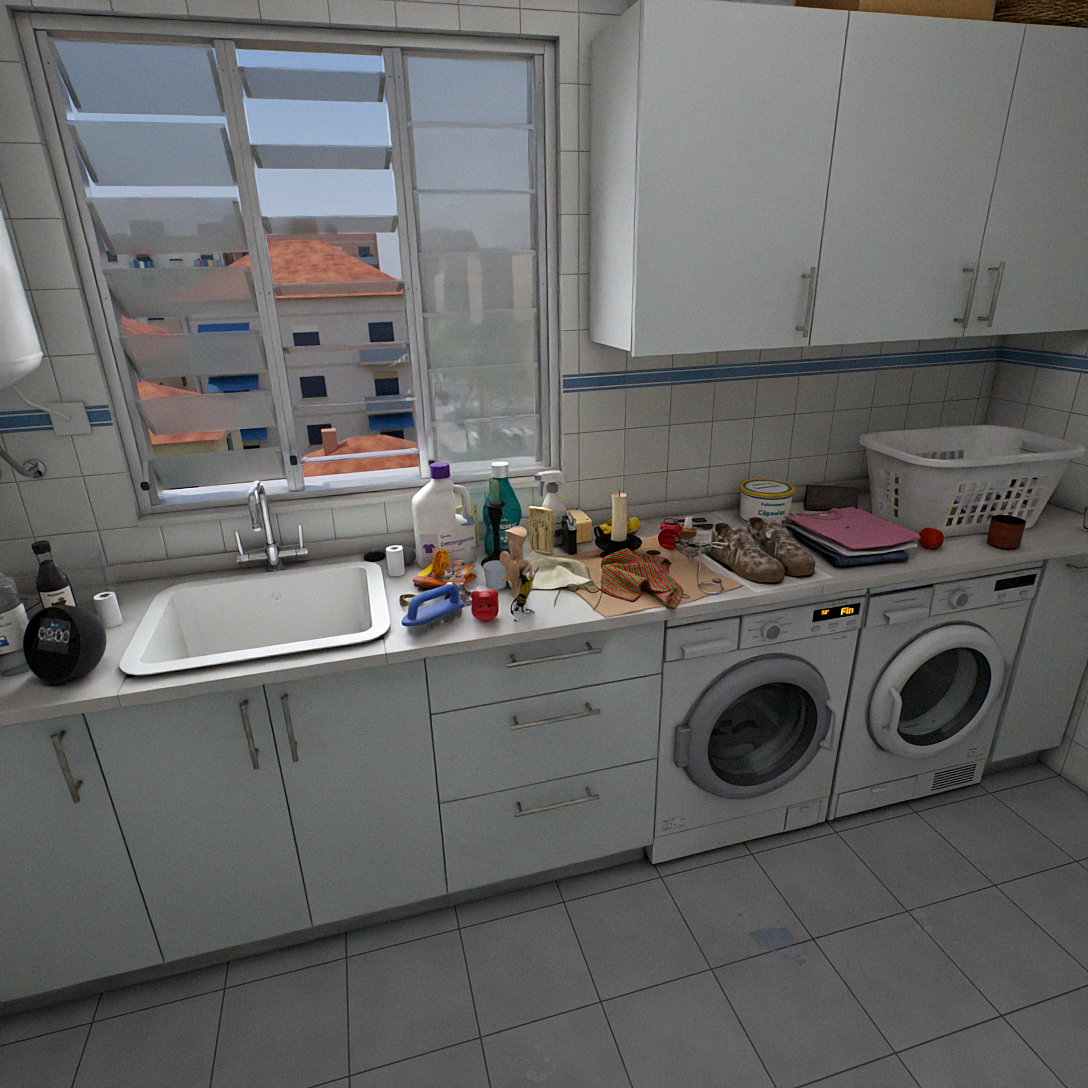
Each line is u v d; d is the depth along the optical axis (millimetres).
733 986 1725
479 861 1852
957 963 1767
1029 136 1791
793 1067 1549
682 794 1979
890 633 1969
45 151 1546
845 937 1842
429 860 1805
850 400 2323
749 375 2189
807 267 1758
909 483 2009
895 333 1896
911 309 1883
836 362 2256
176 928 1671
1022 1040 1590
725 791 1957
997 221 1856
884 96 1654
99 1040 1640
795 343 1826
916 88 1667
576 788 1851
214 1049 1615
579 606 1693
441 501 1853
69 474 1776
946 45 1649
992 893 1958
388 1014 1681
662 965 1781
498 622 1627
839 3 1658
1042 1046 1577
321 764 1614
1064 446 2069
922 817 2229
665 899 1965
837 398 2307
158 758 1500
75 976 1644
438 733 1670
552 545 1994
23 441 1722
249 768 1568
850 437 2377
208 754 1528
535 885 2021
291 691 1527
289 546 1979
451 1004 1700
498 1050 1598
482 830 1816
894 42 1614
